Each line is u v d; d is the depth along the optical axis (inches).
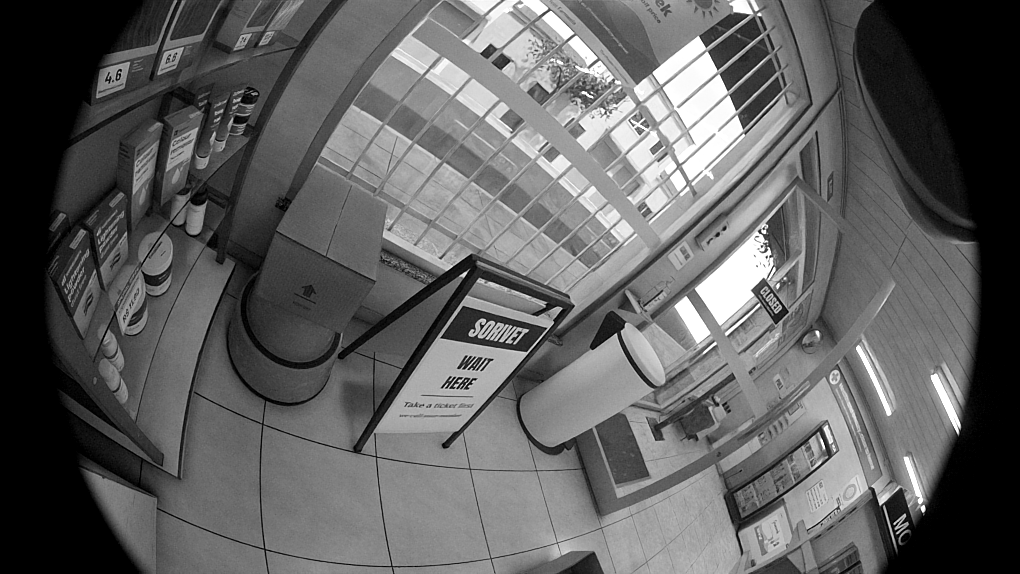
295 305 23.23
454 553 32.09
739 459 136.18
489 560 34.23
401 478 36.40
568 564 35.31
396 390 30.77
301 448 28.72
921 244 22.44
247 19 6.98
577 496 57.22
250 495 18.99
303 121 27.35
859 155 38.26
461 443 48.45
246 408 25.77
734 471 143.66
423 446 42.94
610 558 47.82
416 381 31.87
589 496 59.56
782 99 41.33
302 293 22.61
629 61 31.76
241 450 21.83
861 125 30.36
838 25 15.65
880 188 34.78
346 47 23.13
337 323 25.79
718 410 141.49
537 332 37.67
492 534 38.51
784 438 126.84
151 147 6.18
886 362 56.11
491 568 33.17
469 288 27.51
